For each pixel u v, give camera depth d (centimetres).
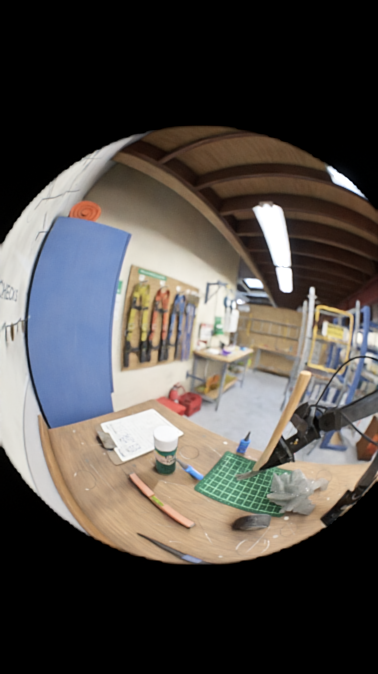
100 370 56.0
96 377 54.5
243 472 33.5
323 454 98.0
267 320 446.5
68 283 35.4
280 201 61.8
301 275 188.2
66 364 41.2
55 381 36.6
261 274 241.1
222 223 109.6
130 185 66.7
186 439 49.7
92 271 42.6
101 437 36.1
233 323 311.2
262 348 422.4
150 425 53.4
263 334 457.8
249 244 159.0
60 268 29.9
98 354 54.2
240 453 43.4
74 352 44.1
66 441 26.9
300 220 83.8
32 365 26.6
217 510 18.7
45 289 27.2
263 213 73.1
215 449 45.5
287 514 11.2
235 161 33.0
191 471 29.4
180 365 215.9
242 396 281.0
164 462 28.9
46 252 21.0
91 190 39.2
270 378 405.0
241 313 494.9
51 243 20.9
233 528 11.2
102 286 48.8
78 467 19.9
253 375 420.0
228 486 27.8
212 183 54.5
